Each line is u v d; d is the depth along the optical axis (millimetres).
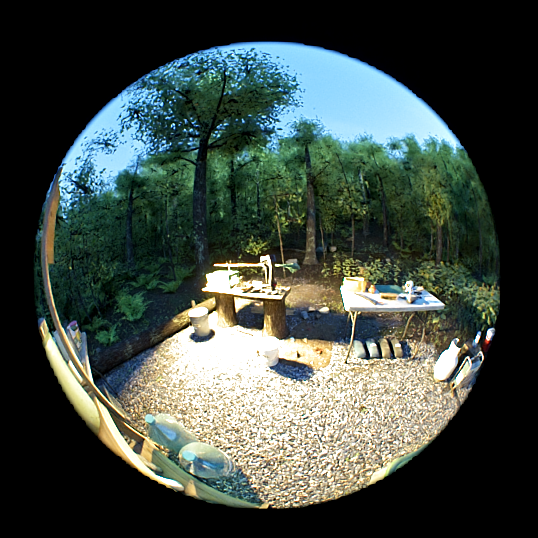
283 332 1918
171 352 1536
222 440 547
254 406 913
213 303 2814
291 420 754
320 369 1285
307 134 4838
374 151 6687
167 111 1961
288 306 2858
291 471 272
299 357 1508
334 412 743
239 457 408
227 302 2207
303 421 725
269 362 1390
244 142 4594
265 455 438
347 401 817
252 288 2050
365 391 845
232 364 1450
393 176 6961
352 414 664
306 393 1013
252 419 778
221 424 705
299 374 1257
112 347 975
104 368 702
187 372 1249
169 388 966
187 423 634
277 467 322
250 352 1667
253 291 1830
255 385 1156
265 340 1548
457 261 3767
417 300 923
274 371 1339
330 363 1338
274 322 1867
